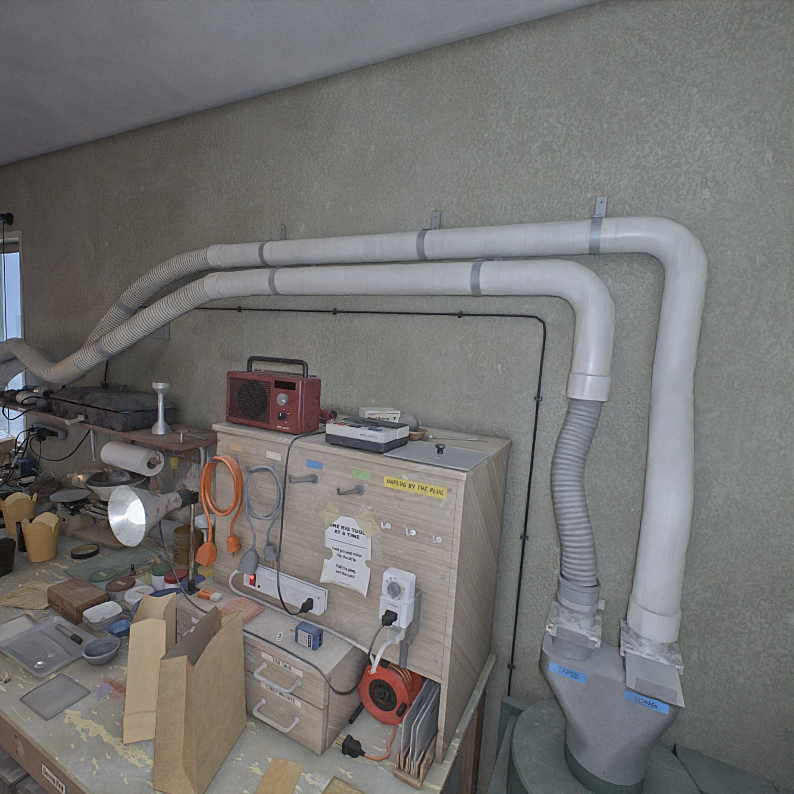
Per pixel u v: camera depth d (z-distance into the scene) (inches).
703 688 42.12
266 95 61.91
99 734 37.92
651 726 32.66
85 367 66.49
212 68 57.01
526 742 38.53
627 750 33.20
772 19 36.77
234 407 47.15
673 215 40.82
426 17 45.90
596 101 43.12
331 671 36.67
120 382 82.09
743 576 40.12
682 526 31.90
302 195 60.15
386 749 38.27
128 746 37.00
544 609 48.60
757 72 37.43
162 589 58.33
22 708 39.99
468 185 49.49
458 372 51.45
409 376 54.41
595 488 45.41
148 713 37.59
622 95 42.08
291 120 60.20
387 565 38.33
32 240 93.28
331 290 49.79
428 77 50.84
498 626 51.18
